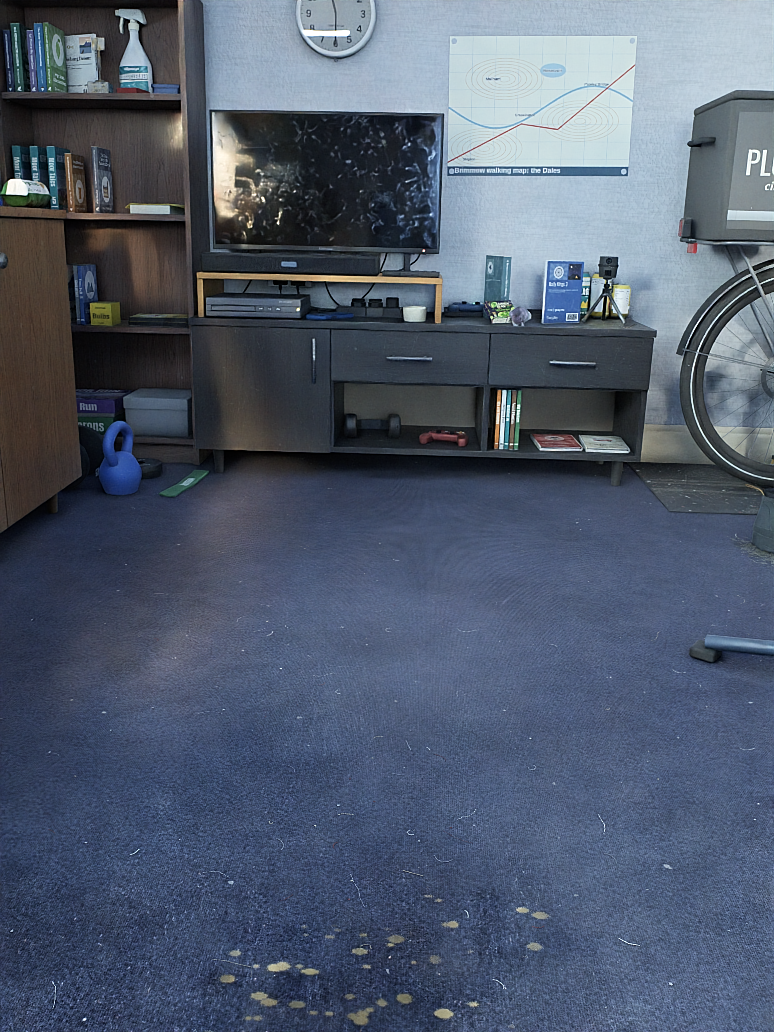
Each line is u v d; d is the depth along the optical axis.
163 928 1.048
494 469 3.135
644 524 2.573
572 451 2.938
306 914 1.075
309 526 2.488
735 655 1.773
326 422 2.885
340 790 1.317
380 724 1.497
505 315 2.823
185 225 2.879
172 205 2.888
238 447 2.921
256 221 2.913
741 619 1.943
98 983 0.968
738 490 2.930
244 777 1.343
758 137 2.464
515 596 2.040
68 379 2.462
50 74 2.803
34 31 2.773
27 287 2.186
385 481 2.953
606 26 2.898
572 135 2.994
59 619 1.865
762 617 1.955
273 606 1.955
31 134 3.028
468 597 2.028
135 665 1.678
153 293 3.178
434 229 2.898
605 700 1.590
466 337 2.792
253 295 2.924
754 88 2.931
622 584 2.124
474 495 2.819
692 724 1.517
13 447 2.142
